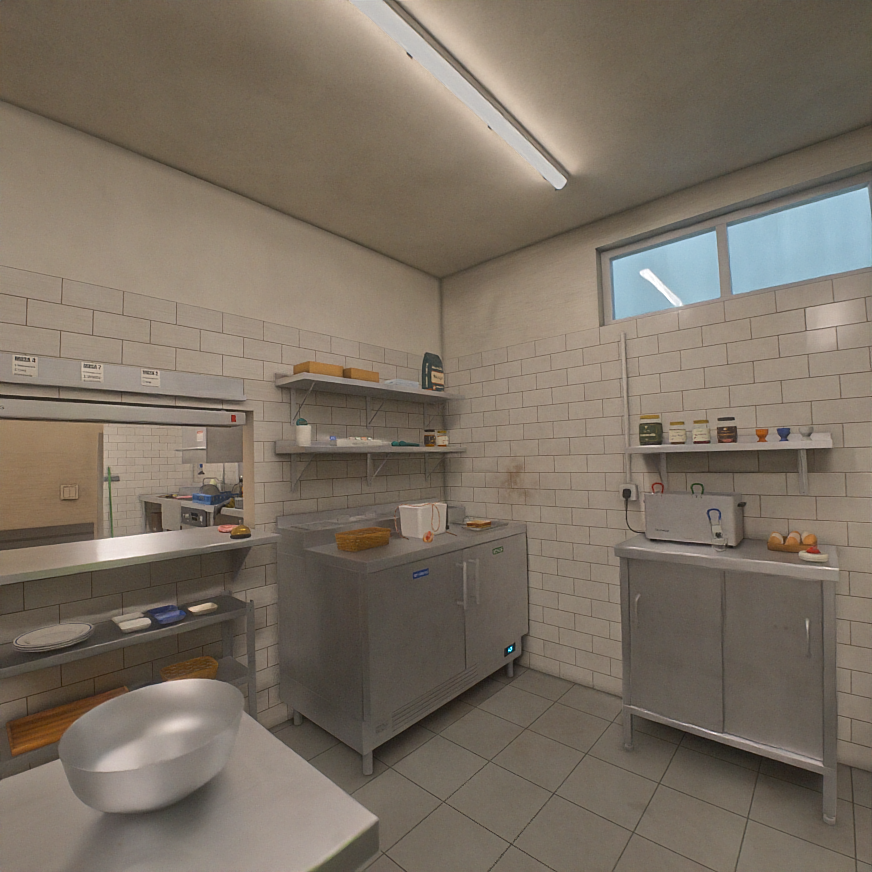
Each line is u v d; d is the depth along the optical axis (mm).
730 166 1961
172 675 1750
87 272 1651
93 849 428
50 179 1568
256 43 1323
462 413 3064
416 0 1208
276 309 2244
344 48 1355
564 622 2542
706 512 1830
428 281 3123
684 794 1612
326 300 2475
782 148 1831
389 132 1735
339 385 2256
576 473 2509
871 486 1680
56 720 1446
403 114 1642
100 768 521
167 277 1866
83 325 1638
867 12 1211
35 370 1513
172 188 1889
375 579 1753
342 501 2499
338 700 1839
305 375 2047
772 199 1966
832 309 1765
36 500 2405
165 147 1761
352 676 1777
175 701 615
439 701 2066
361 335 2652
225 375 2039
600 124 1707
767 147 1828
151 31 1259
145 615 1720
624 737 1897
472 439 3004
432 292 3150
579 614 2483
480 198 2211
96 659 1618
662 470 2199
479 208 2302
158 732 592
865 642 1678
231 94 1514
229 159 1857
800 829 1412
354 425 2585
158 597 1789
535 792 1662
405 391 2526
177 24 1243
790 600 1544
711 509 1800
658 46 1358
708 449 1835
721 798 1579
